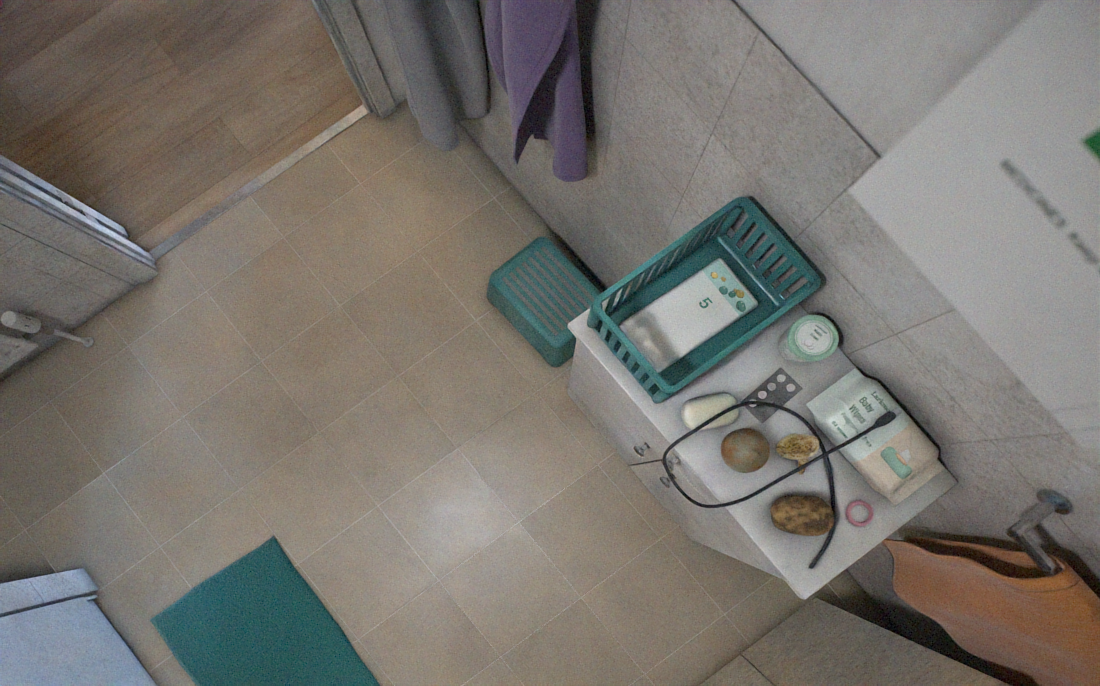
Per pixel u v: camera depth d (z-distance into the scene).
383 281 1.873
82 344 1.859
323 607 1.787
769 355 0.981
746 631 1.785
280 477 1.824
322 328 1.862
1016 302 0.477
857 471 0.965
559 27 0.813
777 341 0.982
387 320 1.863
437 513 1.815
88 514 1.816
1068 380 0.487
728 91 0.777
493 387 1.845
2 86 1.930
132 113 1.921
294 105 1.921
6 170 1.451
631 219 1.318
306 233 1.887
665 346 0.961
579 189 1.449
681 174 1.015
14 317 1.577
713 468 0.966
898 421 0.919
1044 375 0.504
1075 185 0.378
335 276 1.875
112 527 1.813
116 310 1.868
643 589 1.795
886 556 1.453
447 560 1.803
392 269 1.876
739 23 0.682
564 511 1.814
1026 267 0.447
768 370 0.979
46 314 1.734
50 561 1.805
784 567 0.953
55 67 1.935
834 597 1.792
